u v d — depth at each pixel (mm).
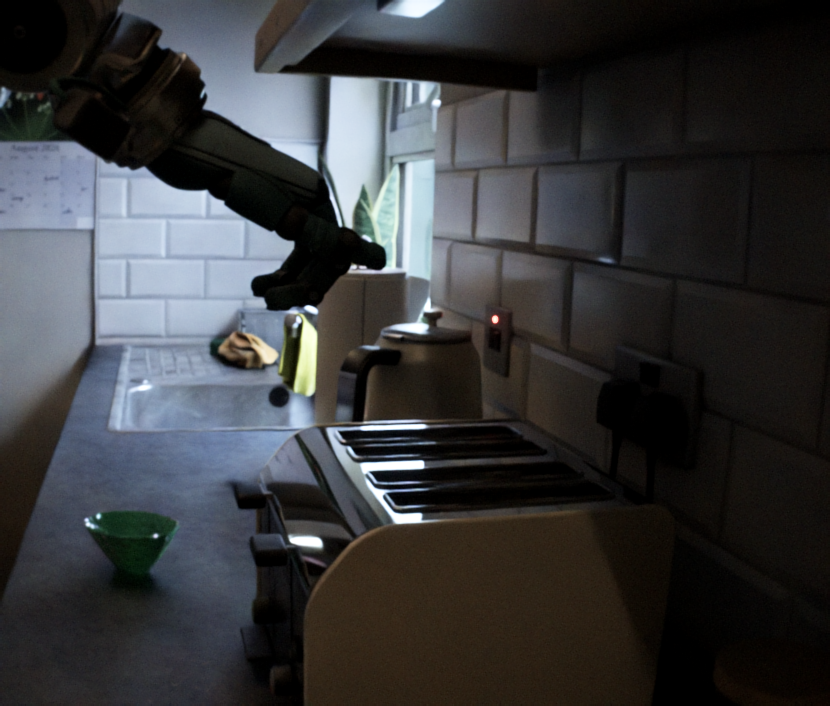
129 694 687
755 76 670
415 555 562
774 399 661
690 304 773
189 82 411
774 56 645
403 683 575
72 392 2383
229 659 760
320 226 449
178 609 852
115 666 730
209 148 424
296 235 446
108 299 2367
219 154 427
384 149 2434
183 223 2386
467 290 1332
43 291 2319
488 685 593
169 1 2281
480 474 690
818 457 616
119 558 965
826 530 600
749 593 685
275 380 2012
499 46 936
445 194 1426
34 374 2347
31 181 2258
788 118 634
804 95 615
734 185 706
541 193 1074
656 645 627
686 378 765
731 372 716
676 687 731
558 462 707
